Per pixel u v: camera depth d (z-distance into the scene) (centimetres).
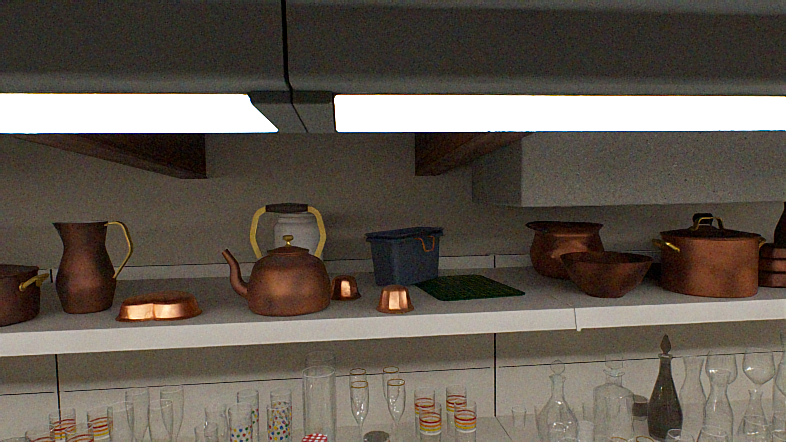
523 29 21.2
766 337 176.0
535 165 89.5
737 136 93.4
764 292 119.6
